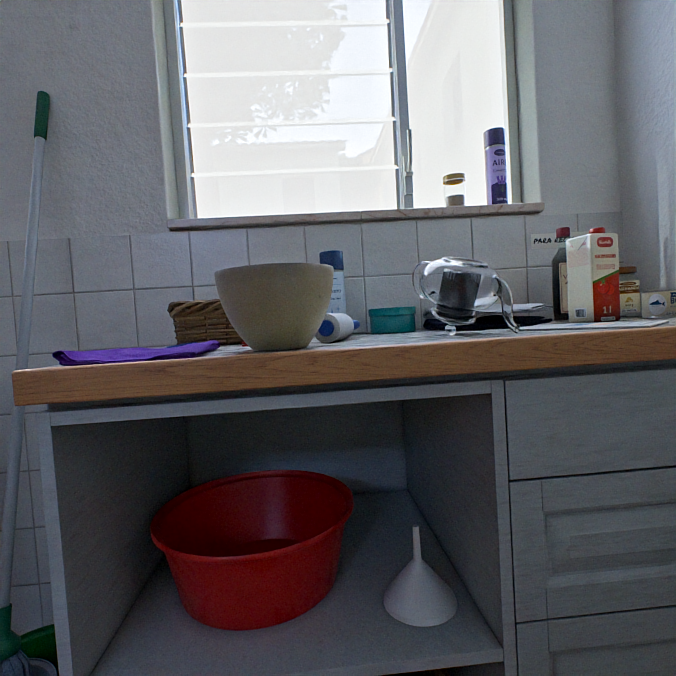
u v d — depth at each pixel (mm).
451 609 674
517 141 1282
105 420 553
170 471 989
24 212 1103
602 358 568
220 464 1140
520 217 1181
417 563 701
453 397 743
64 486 570
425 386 579
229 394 589
